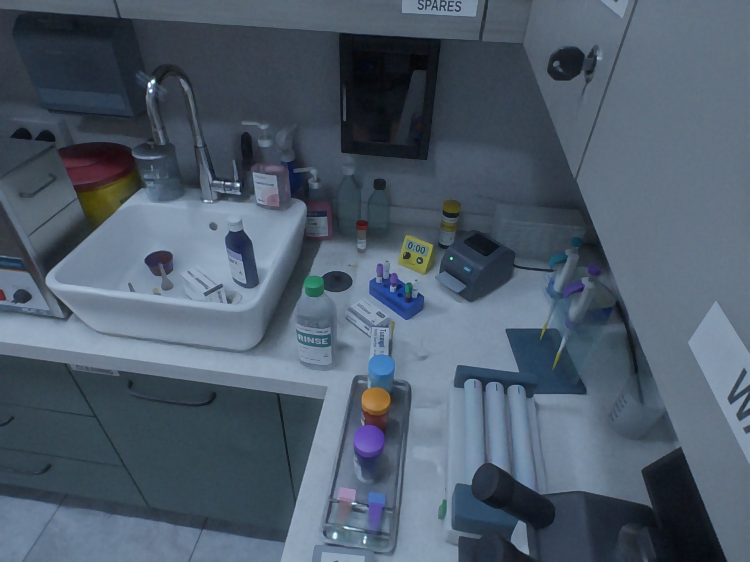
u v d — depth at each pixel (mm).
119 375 1027
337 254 1235
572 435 839
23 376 1089
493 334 1025
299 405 998
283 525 1397
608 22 348
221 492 1319
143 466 1289
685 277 209
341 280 1142
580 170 371
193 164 1350
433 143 1204
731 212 183
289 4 731
